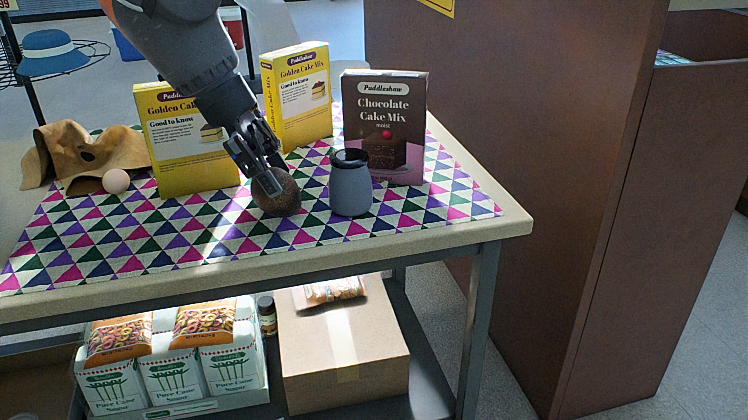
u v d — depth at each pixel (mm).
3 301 641
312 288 1252
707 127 926
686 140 928
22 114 3374
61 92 3754
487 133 1406
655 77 837
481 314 923
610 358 1232
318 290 1245
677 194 996
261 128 733
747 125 951
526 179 1235
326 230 771
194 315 1082
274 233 766
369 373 1101
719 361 1493
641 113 868
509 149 1296
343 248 733
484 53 1350
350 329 1164
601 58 906
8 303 638
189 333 1037
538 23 1083
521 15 1144
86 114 3341
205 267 699
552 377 1247
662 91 856
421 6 1755
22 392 1164
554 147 1097
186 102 790
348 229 772
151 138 796
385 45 2267
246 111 685
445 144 1031
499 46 1265
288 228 777
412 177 874
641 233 1027
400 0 1967
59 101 3580
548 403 1285
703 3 808
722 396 1386
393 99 807
